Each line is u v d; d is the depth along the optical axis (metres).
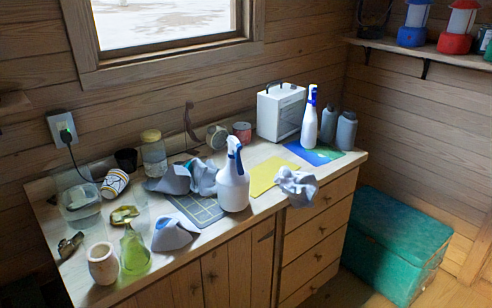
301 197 1.198
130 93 1.244
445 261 1.939
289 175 1.259
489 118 1.536
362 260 1.852
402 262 1.644
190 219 1.074
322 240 1.522
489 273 1.862
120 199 1.170
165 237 0.959
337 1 1.757
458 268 1.890
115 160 1.291
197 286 1.030
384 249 1.706
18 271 1.244
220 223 1.062
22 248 1.219
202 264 1.037
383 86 1.896
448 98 1.646
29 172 1.131
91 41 1.093
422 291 1.818
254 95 1.648
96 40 1.150
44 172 1.162
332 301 1.792
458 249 1.855
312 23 1.704
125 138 1.303
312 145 1.453
